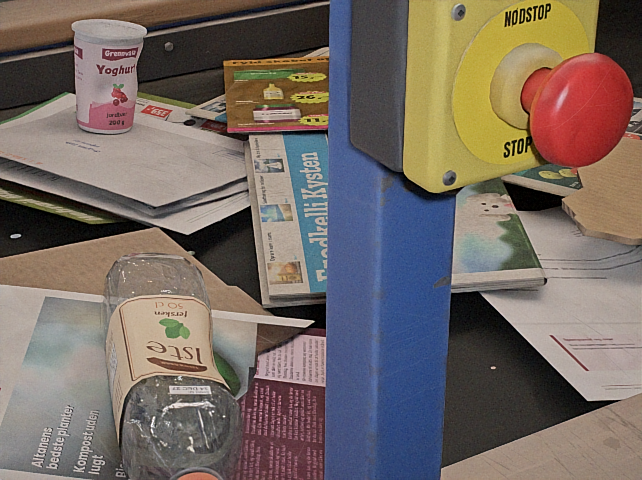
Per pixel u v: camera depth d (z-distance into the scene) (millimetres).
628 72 1487
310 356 935
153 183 1134
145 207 1111
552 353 933
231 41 1481
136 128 1278
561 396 934
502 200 1099
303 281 998
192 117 1334
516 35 482
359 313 590
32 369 867
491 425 903
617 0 1710
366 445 613
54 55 1380
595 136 463
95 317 930
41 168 1147
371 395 599
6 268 996
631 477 714
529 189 1224
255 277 1077
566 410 919
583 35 499
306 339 953
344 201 579
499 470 718
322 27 1536
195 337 816
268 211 1083
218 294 1002
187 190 1132
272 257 1024
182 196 1118
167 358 789
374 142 517
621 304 1033
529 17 482
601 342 964
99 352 894
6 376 856
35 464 784
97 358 887
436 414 623
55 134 1241
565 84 454
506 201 1098
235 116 1256
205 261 1100
